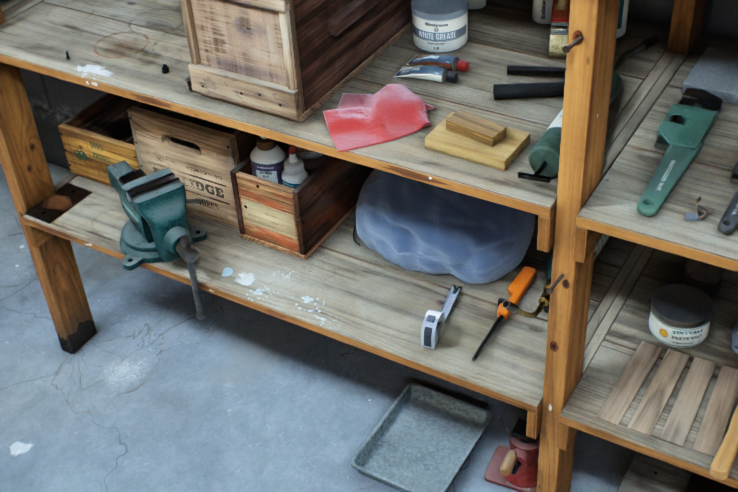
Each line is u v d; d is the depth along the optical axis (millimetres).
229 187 2144
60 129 2332
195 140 2114
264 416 2375
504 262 2007
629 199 1521
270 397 2421
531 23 1968
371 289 2034
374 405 2384
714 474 1604
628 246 2094
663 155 1604
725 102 1713
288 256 2128
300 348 2542
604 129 1503
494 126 1624
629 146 1632
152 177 2071
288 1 1593
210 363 2519
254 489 2215
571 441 1813
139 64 1925
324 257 2119
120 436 2352
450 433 2302
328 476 2231
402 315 1971
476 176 1587
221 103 1799
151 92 1841
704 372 1804
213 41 1733
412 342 1912
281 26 1620
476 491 2179
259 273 2090
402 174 1627
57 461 2305
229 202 2171
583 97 1401
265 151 2063
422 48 1905
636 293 1983
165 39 1998
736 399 1762
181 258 2142
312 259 2116
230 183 2135
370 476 2210
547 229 1540
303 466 2256
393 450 2274
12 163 2221
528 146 1644
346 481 2218
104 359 2549
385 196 2024
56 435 2364
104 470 2277
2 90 2141
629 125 1675
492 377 1833
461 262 2001
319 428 2338
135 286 2760
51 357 2565
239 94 1749
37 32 2051
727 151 1603
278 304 2014
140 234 2146
